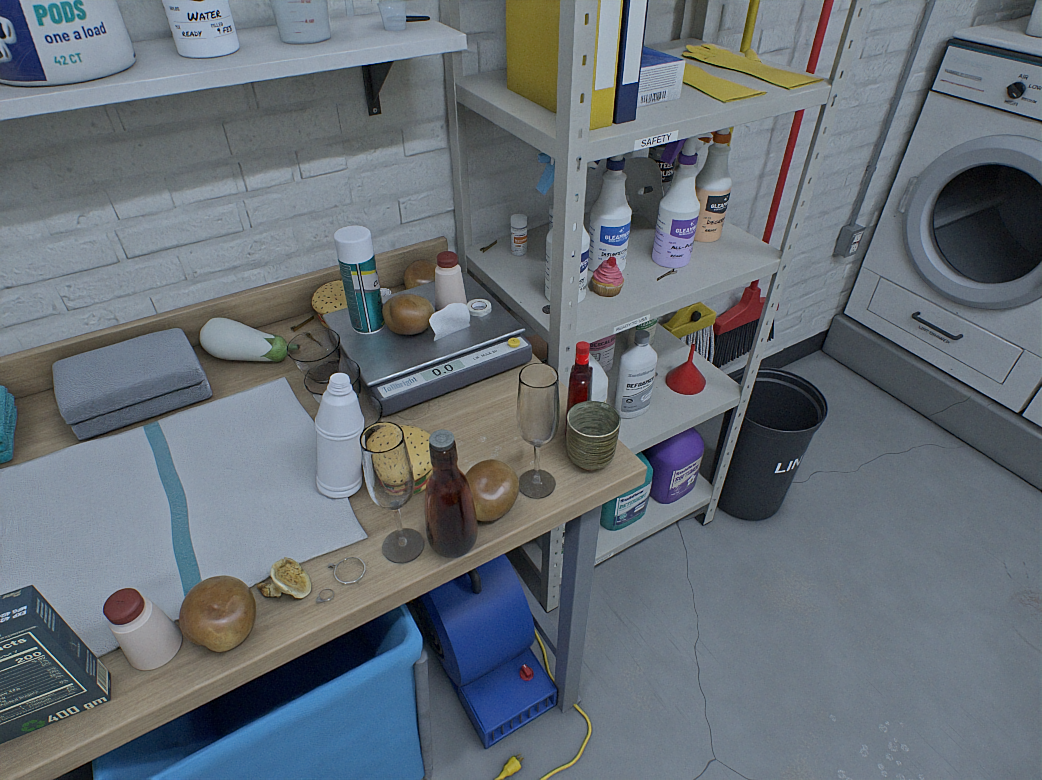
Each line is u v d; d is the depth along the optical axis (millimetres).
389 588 861
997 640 1754
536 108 1103
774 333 2462
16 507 961
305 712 933
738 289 2177
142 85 827
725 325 2110
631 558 1955
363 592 857
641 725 1592
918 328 2343
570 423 1003
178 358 1124
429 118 1287
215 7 874
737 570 1922
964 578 1899
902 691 1652
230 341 1180
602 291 1310
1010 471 2213
